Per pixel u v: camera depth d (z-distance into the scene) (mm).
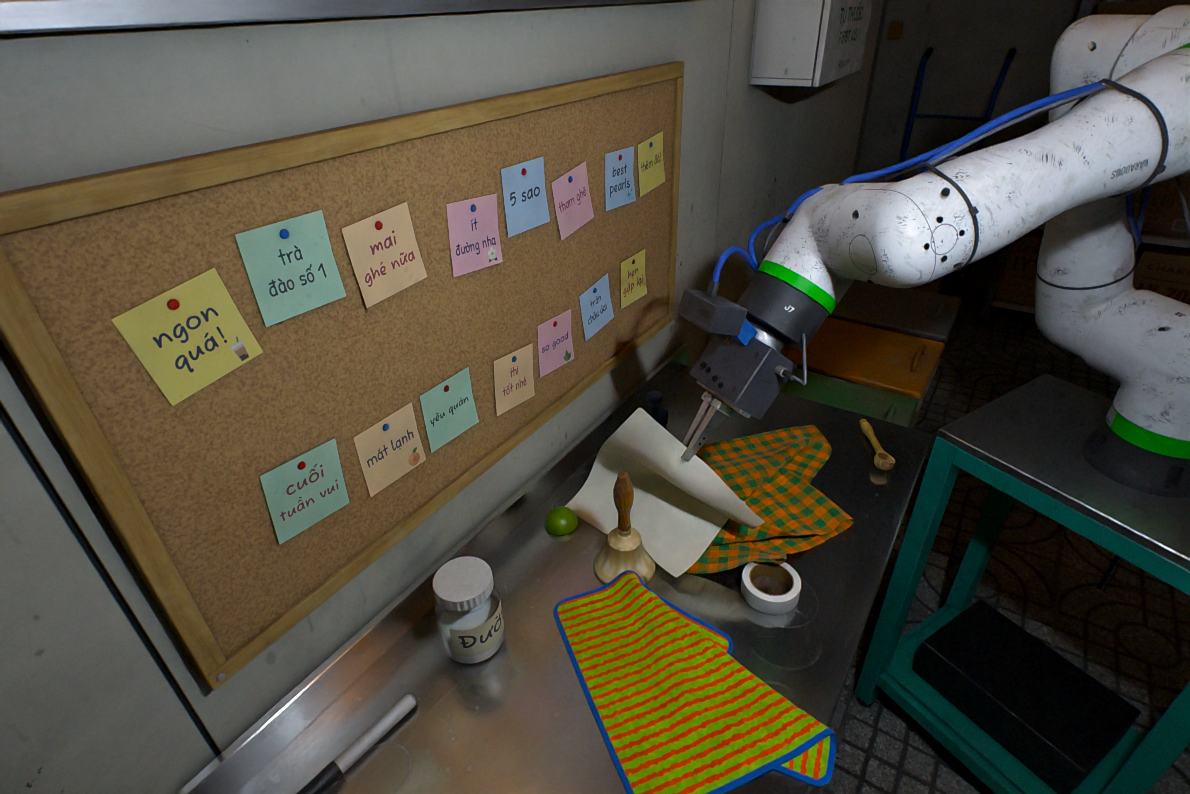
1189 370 868
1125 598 1757
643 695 694
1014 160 605
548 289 830
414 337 655
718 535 866
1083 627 1681
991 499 1394
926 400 2619
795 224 743
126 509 460
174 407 473
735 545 872
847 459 1035
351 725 676
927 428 2453
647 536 891
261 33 463
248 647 582
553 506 958
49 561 443
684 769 627
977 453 1058
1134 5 2417
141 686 524
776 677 710
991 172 599
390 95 567
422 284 644
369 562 684
